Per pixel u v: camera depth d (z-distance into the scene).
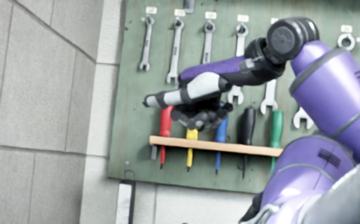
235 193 1.914
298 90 1.347
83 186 1.949
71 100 1.728
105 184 1.945
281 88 1.889
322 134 1.260
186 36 1.921
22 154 1.372
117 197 1.939
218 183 1.882
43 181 1.541
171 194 1.928
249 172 1.878
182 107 1.543
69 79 1.689
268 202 1.036
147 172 1.900
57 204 1.680
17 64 1.291
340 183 0.676
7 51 1.228
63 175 1.715
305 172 1.052
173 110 1.551
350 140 1.306
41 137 1.496
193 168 1.891
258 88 1.894
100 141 1.955
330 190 0.697
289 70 1.891
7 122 1.266
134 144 1.909
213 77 1.466
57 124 1.618
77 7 1.693
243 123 1.846
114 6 1.984
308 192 0.774
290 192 1.017
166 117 1.856
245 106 1.893
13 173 1.325
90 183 1.948
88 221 1.940
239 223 1.513
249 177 1.876
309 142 1.152
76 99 1.779
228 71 1.450
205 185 1.884
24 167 1.393
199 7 1.925
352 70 1.322
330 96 1.308
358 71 1.330
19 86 1.316
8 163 1.291
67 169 1.751
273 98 1.872
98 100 1.965
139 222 1.928
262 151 1.822
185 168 1.892
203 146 1.835
